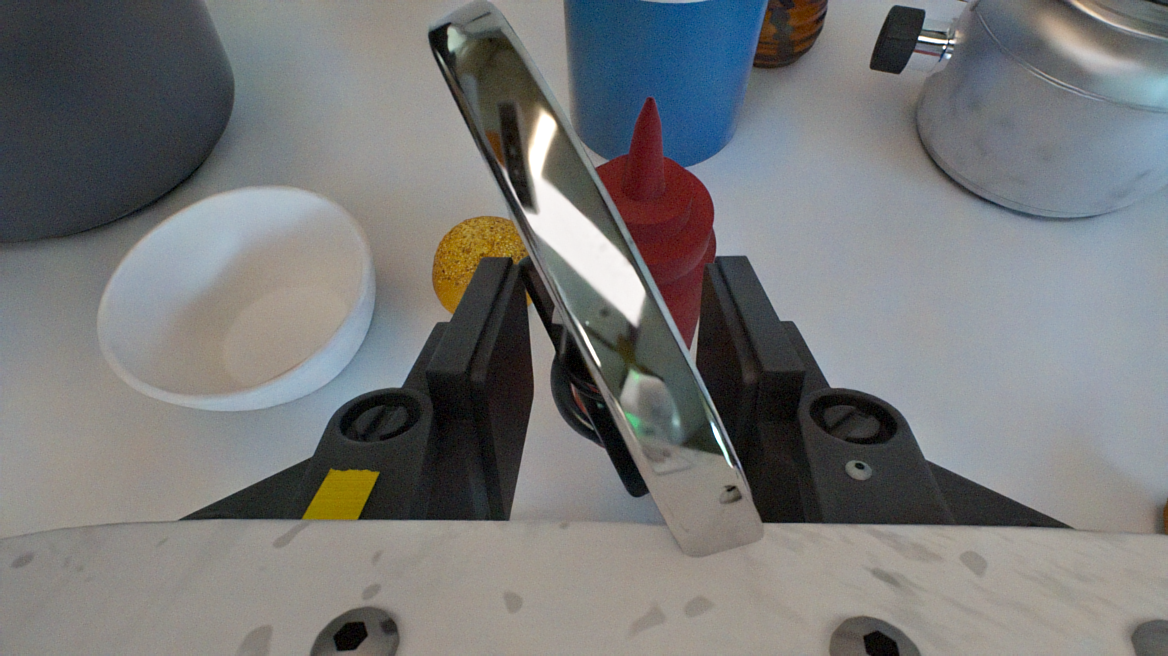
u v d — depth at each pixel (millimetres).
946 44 388
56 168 348
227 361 345
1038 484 314
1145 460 320
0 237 376
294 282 371
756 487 74
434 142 452
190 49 386
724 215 411
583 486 316
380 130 459
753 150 443
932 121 411
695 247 183
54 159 344
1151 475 316
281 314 361
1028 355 353
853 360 352
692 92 373
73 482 320
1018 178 377
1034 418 332
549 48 510
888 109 465
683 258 182
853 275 384
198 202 331
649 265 180
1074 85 326
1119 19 311
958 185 423
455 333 80
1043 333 360
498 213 414
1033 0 335
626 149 418
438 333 96
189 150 408
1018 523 59
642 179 173
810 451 61
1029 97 344
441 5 545
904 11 391
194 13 390
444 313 372
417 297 379
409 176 433
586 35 362
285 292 369
